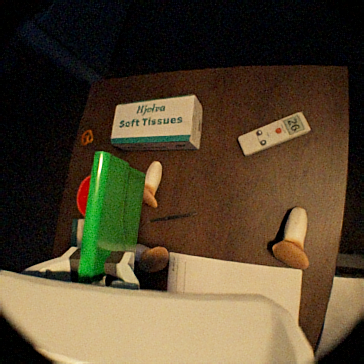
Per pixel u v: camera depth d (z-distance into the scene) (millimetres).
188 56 1468
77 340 57
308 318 356
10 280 78
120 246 146
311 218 389
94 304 73
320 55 1110
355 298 419
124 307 74
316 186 395
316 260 372
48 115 2030
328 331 426
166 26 1612
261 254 413
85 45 1430
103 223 119
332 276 355
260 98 468
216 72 524
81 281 107
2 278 78
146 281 499
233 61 1322
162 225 509
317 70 427
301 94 434
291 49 1185
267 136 431
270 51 1235
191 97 457
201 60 1419
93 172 115
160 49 1586
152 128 483
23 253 1839
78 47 1385
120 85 649
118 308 73
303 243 387
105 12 1528
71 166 673
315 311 354
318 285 362
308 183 402
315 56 1121
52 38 1272
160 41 1603
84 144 658
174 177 519
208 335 64
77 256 121
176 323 68
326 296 352
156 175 503
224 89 507
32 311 64
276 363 50
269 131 431
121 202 142
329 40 1099
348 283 434
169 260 485
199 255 461
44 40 1222
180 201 501
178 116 461
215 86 518
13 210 2017
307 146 413
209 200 474
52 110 2016
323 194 387
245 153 444
